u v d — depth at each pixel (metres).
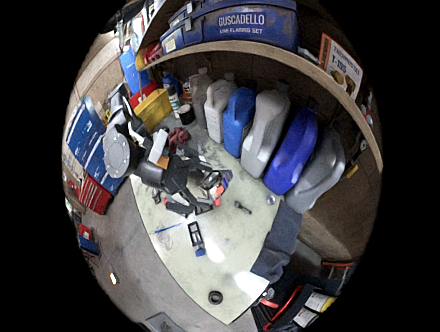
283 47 0.083
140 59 0.477
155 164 0.155
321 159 0.203
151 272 0.736
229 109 0.331
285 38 0.071
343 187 0.244
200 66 0.565
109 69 1.468
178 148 0.231
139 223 1.108
